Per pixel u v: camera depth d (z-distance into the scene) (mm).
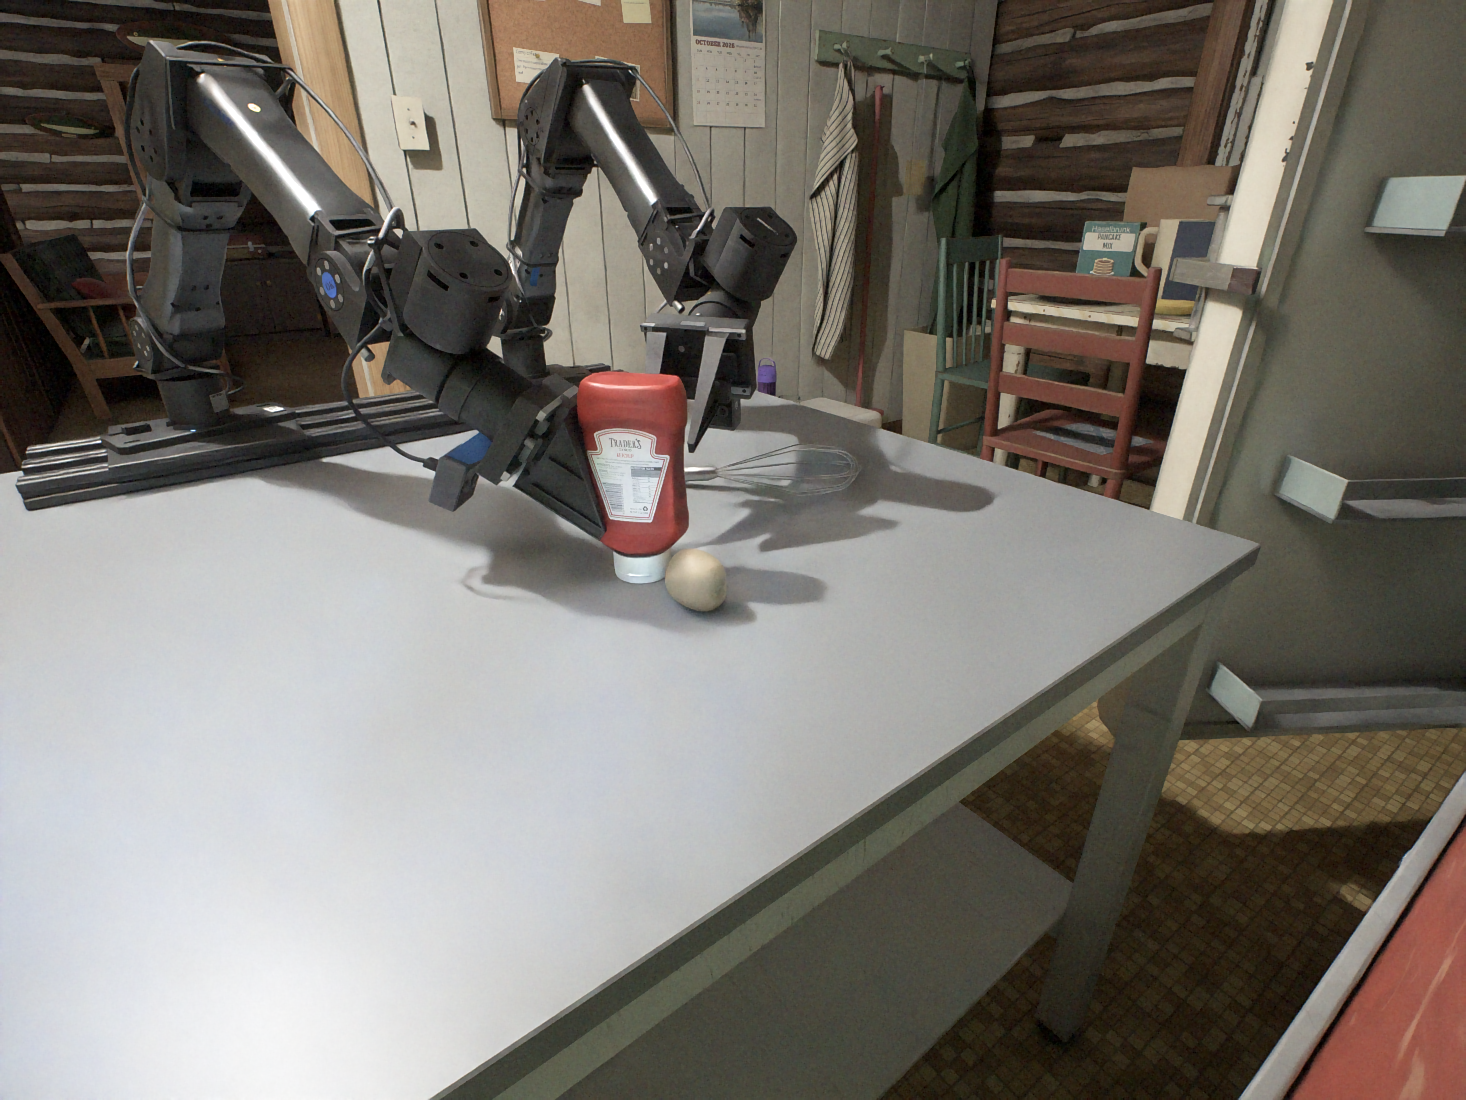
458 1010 289
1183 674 708
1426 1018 125
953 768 431
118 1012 289
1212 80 2309
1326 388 850
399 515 736
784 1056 752
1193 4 2352
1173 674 716
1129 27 2516
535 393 545
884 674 491
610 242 2261
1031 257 2998
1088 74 2642
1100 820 828
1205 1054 973
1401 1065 118
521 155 864
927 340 2993
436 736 435
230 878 345
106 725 445
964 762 437
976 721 447
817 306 2766
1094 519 723
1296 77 720
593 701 465
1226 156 2373
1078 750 1506
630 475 565
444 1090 264
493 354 561
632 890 339
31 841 365
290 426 893
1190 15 2365
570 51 1990
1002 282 1760
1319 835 1305
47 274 3500
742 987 818
